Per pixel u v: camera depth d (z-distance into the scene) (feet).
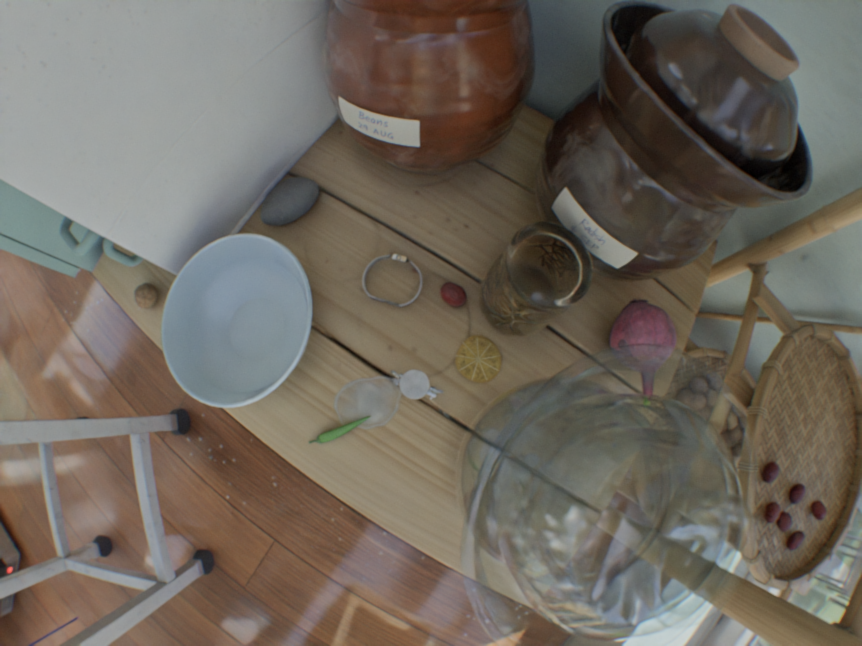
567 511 1.068
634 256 0.799
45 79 0.307
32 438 1.047
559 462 1.093
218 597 2.369
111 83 0.444
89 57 0.358
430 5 0.501
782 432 0.885
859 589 0.245
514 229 1.205
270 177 1.173
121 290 1.187
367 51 0.651
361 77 0.726
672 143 0.469
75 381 2.636
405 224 1.207
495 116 0.833
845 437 0.869
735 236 1.146
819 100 0.454
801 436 0.880
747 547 0.761
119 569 1.825
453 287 1.101
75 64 0.342
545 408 1.118
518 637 2.327
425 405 1.123
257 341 1.129
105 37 0.357
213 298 1.104
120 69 0.439
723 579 0.524
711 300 1.598
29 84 0.285
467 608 2.379
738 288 1.366
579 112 0.710
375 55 0.654
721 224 0.652
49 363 2.663
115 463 2.529
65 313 2.741
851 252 0.689
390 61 0.660
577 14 0.787
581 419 1.112
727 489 1.461
